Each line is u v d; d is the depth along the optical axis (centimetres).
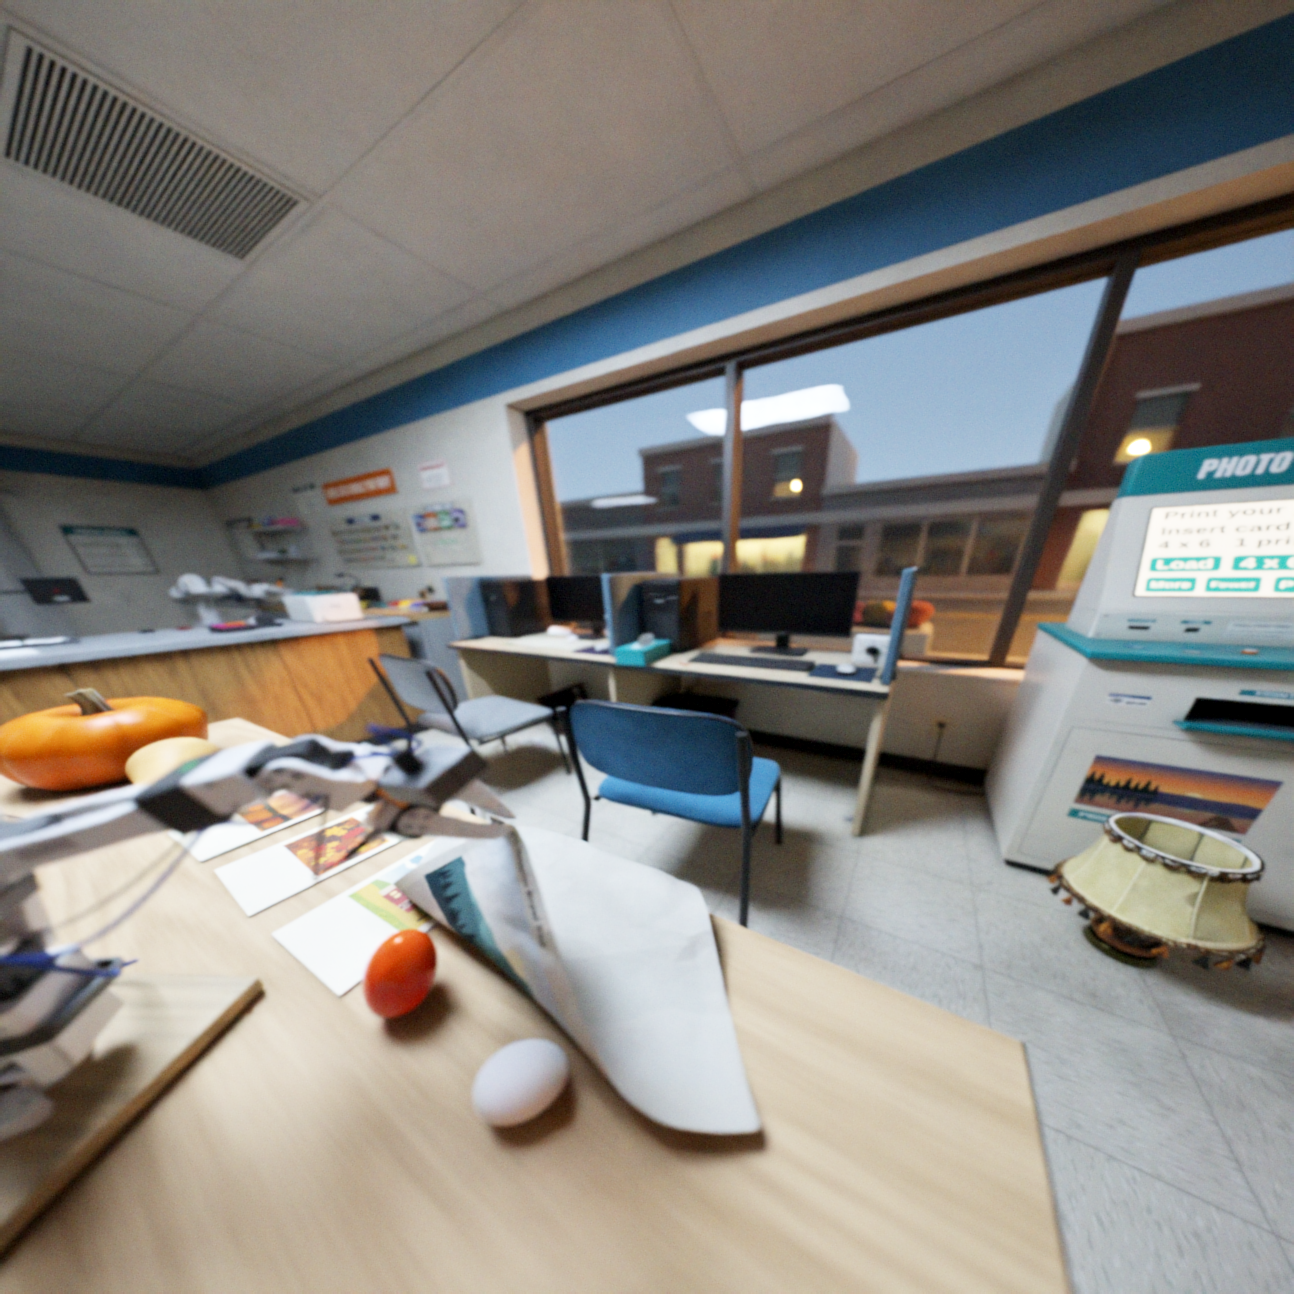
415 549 304.6
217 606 388.6
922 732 181.6
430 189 135.6
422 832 28.0
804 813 160.3
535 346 199.6
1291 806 92.3
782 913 114.4
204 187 133.0
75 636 387.9
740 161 128.4
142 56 99.5
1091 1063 78.8
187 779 22.7
